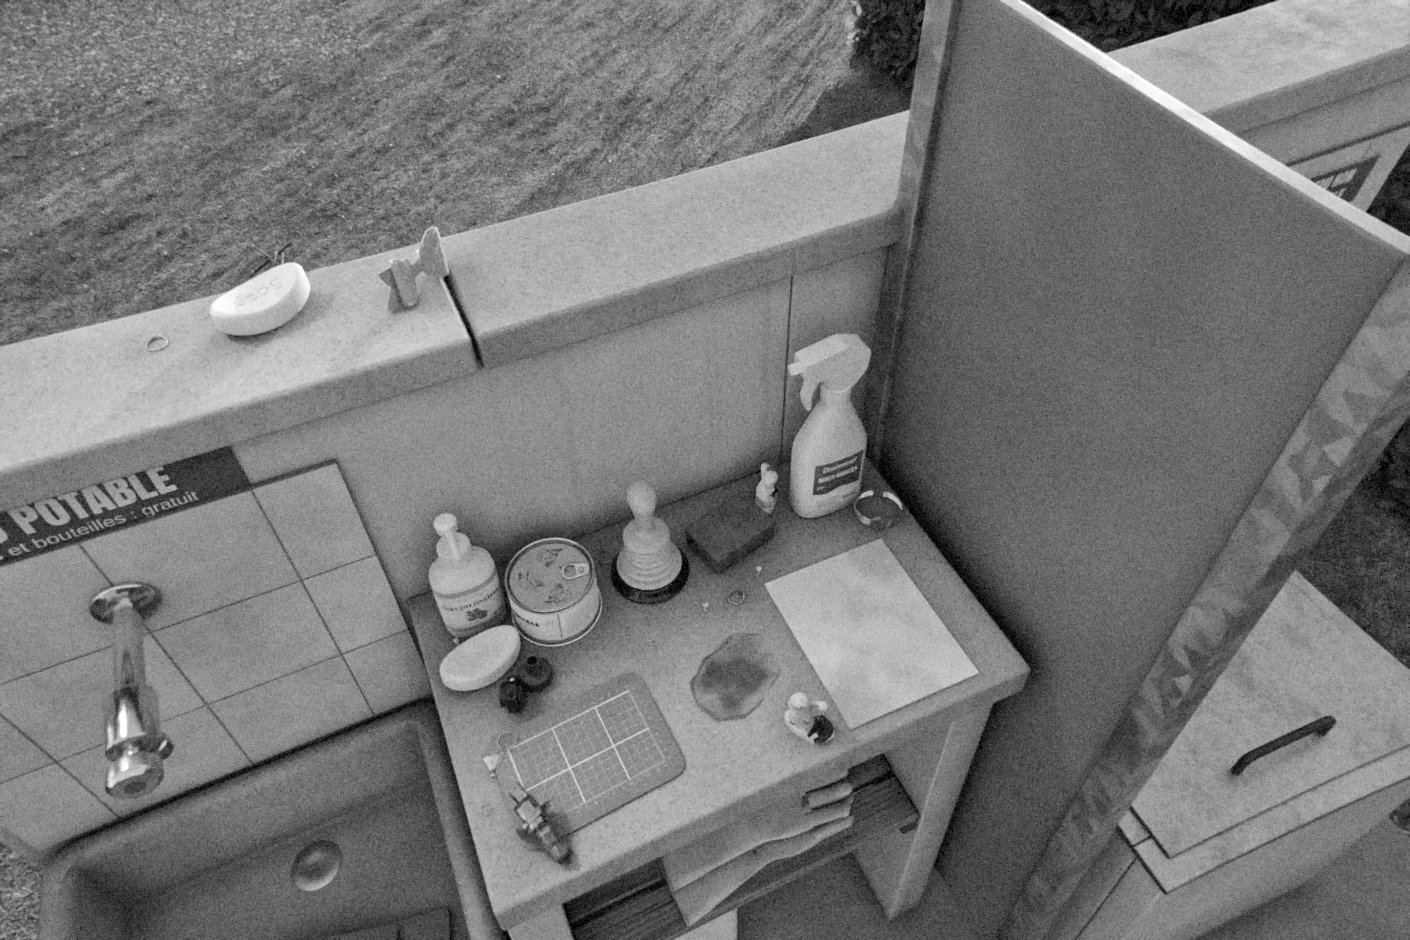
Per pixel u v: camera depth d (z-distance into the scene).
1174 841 1.258
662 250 1.027
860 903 1.729
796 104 3.574
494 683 1.106
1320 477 0.691
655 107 3.586
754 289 1.082
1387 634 2.072
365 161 3.381
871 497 1.272
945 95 0.956
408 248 1.038
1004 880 1.411
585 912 1.327
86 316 2.855
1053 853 1.226
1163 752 1.003
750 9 4.083
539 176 3.303
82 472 0.869
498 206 3.191
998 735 1.280
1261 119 1.216
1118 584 0.948
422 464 1.052
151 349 0.938
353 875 1.321
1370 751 1.335
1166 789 1.302
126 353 0.935
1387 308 0.612
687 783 1.023
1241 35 1.287
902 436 1.255
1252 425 0.742
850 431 1.160
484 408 1.035
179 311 0.975
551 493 1.168
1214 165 0.701
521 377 1.027
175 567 1.000
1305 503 0.709
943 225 1.025
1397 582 2.155
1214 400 0.767
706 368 1.134
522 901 0.953
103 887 1.247
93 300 2.902
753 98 3.610
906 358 1.182
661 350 1.084
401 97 3.665
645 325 1.050
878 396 1.259
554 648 1.133
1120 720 1.003
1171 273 0.766
